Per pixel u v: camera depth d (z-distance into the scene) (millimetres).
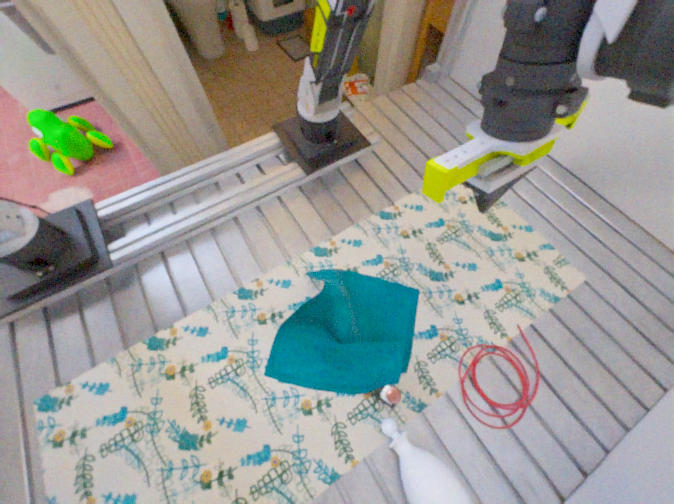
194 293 550
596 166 650
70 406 462
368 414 463
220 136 1183
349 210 642
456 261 588
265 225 621
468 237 614
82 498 412
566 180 691
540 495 422
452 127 767
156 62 760
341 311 460
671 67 135
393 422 439
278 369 489
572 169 696
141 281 571
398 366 472
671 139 529
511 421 463
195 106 916
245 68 2062
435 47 1307
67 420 453
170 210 634
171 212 631
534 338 522
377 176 687
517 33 187
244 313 533
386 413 464
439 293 556
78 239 530
